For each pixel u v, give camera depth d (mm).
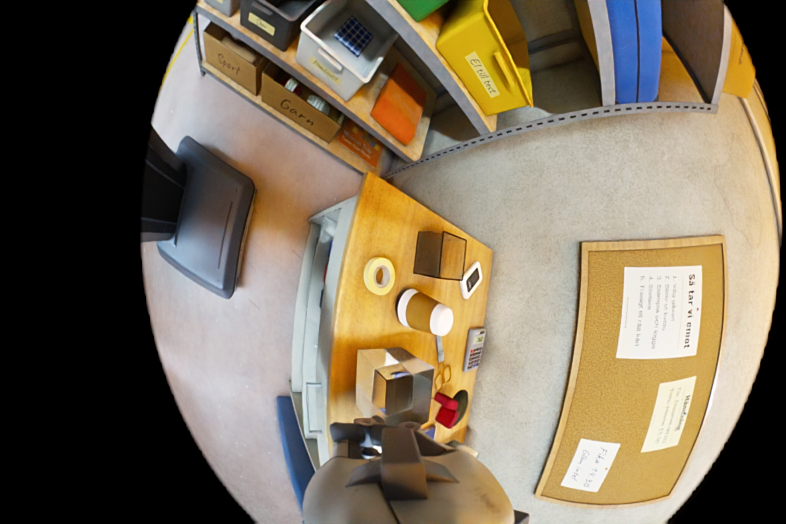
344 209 389
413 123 828
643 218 400
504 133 642
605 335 385
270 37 284
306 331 523
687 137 309
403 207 376
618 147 491
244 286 547
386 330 327
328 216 607
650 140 414
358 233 296
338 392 230
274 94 530
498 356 561
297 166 838
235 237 428
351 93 575
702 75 163
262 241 663
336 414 216
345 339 259
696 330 198
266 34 266
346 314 267
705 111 191
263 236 670
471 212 800
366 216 309
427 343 411
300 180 858
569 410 366
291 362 708
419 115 871
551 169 633
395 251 357
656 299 316
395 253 357
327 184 1003
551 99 706
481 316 608
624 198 451
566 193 578
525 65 590
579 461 280
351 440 78
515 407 470
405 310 327
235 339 437
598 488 194
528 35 652
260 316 604
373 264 298
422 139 967
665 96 374
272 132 685
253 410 389
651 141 411
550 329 495
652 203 387
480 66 453
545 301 530
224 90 351
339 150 978
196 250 229
